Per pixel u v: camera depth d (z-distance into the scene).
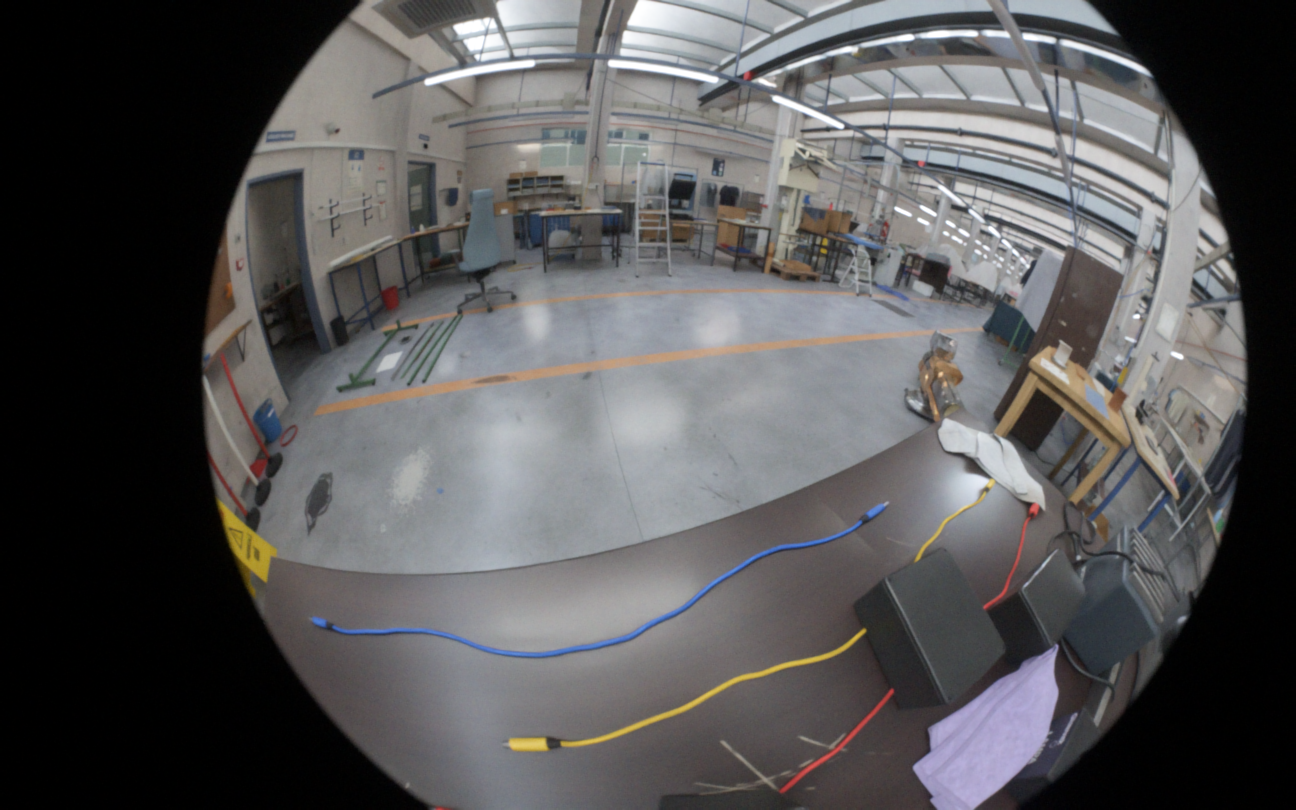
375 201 1.900
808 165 4.448
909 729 0.099
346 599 0.075
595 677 0.137
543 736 0.083
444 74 1.379
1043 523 0.265
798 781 0.076
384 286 2.558
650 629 0.179
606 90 3.150
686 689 0.142
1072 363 1.300
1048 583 0.141
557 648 0.147
